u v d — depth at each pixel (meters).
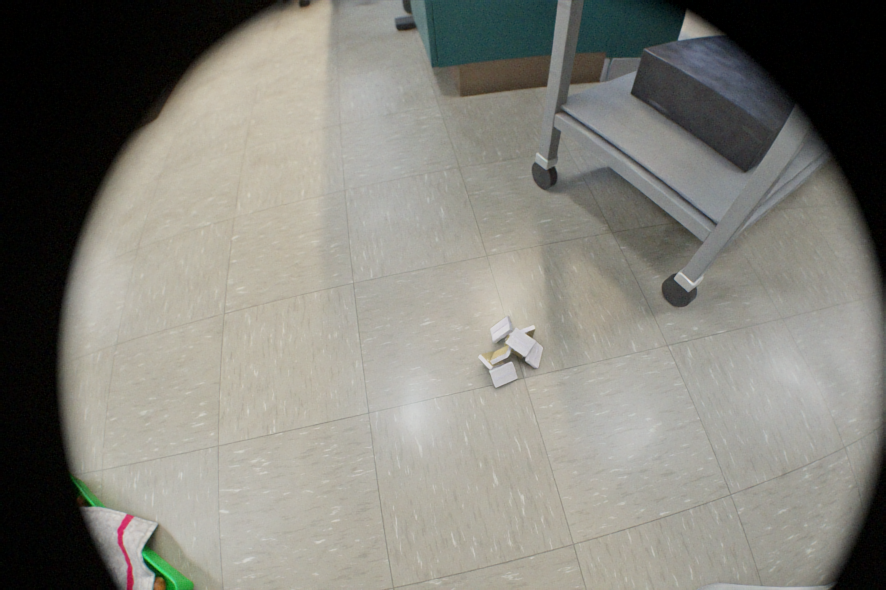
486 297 0.773
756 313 0.747
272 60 1.232
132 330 0.768
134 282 0.824
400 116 1.026
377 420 0.676
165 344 0.750
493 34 0.900
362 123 1.019
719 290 0.770
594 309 0.756
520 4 0.832
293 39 1.303
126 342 0.756
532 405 0.680
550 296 0.771
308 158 0.966
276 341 0.744
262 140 1.013
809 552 0.559
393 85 1.098
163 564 0.553
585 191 0.887
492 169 0.923
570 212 0.860
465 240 0.833
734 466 0.626
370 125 1.014
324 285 0.795
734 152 0.604
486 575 0.573
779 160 0.414
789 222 0.851
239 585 0.567
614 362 0.710
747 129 0.556
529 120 1.004
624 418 0.667
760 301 0.758
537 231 0.839
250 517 0.612
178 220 0.899
